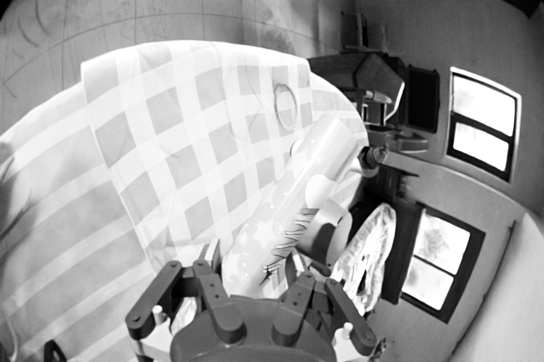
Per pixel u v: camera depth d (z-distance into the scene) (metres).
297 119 0.323
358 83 0.965
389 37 1.651
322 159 0.141
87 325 0.154
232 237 0.293
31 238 0.089
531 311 0.712
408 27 1.420
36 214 0.091
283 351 0.055
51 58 0.286
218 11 0.831
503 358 1.000
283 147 0.318
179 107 0.184
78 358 0.143
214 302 0.096
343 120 0.436
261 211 0.154
